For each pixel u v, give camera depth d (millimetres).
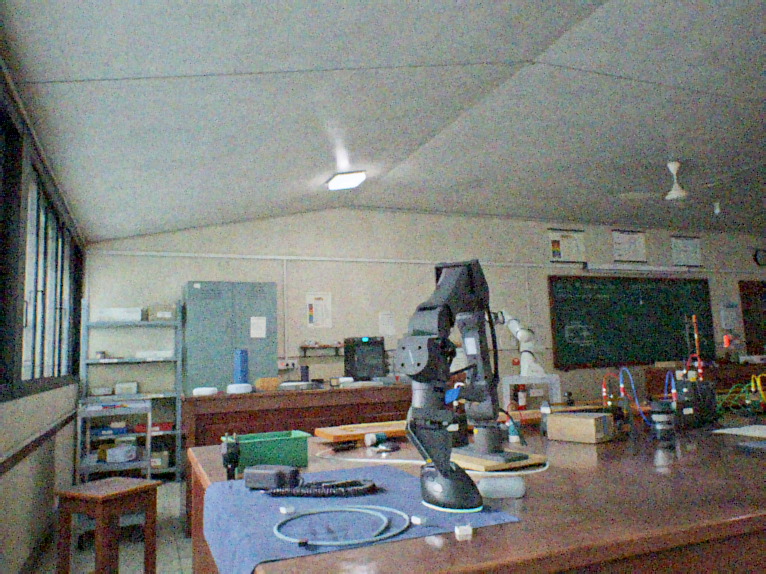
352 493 1059
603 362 8344
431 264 7546
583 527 830
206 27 2549
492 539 791
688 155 5787
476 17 3017
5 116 2789
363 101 3840
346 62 3203
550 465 1290
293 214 6947
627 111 4659
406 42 3123
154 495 2648
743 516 868
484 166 5896
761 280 9827
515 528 837
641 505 935
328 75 3319
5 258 2865
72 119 3153
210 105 3368
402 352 978
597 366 8196
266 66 3040
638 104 4533
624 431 1777
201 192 5151
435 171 5999
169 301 6307
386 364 6867
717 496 973
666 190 7050
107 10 2275
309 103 3668
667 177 6511
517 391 7701
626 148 5519
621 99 4430
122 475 4089
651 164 6029
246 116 3651
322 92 3541
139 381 6097
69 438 5139
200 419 4037
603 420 1592
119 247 6191
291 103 3604
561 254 8340
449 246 7679
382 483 1164
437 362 990
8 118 2732
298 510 979
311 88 3446
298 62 3076
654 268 8746
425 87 3837
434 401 1004
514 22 3172
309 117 3911
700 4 3235
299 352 6761
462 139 5134
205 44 2688
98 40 2465
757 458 1283
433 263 7546
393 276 7326
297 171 5165
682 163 6033
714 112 4742
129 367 6079
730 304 9325
